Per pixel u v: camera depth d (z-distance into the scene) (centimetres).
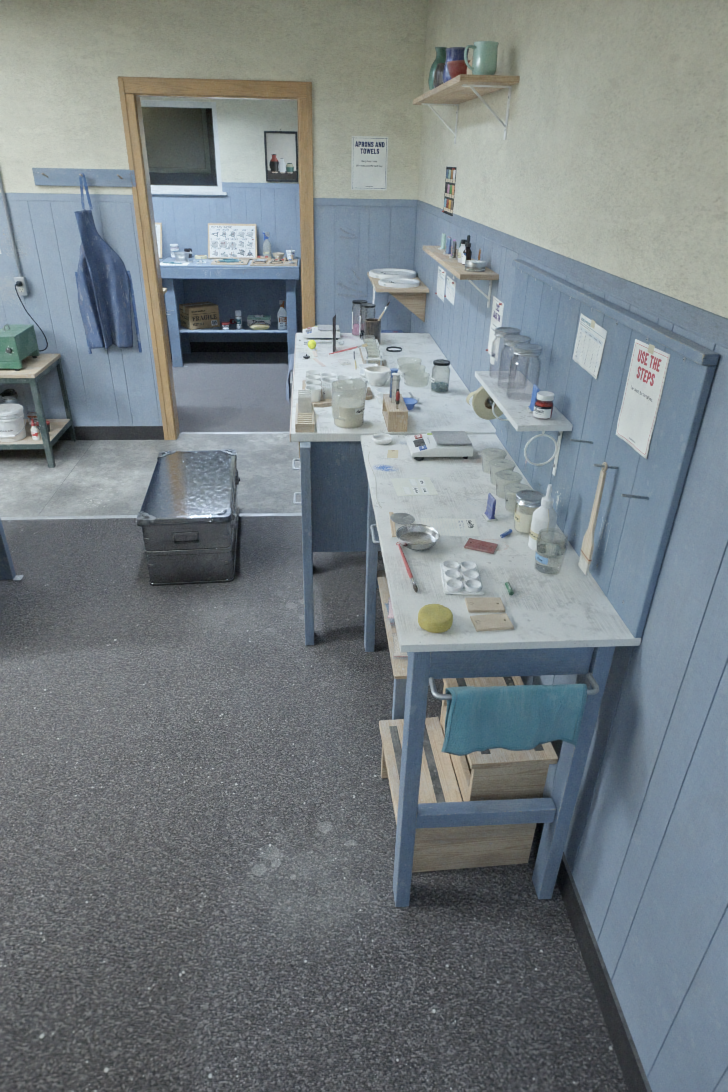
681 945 127.6
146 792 215.6
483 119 259.5
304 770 224.5
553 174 186.8
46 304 433.6
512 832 188.7
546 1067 152.1
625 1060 149.9
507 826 187.2
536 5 198.0
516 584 157.9
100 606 303.5
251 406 549.5
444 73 261.0
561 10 178.9
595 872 166.8
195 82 380.3
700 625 119.7
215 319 649.9
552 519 166.6
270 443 479.3
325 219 420.3
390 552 169.7
